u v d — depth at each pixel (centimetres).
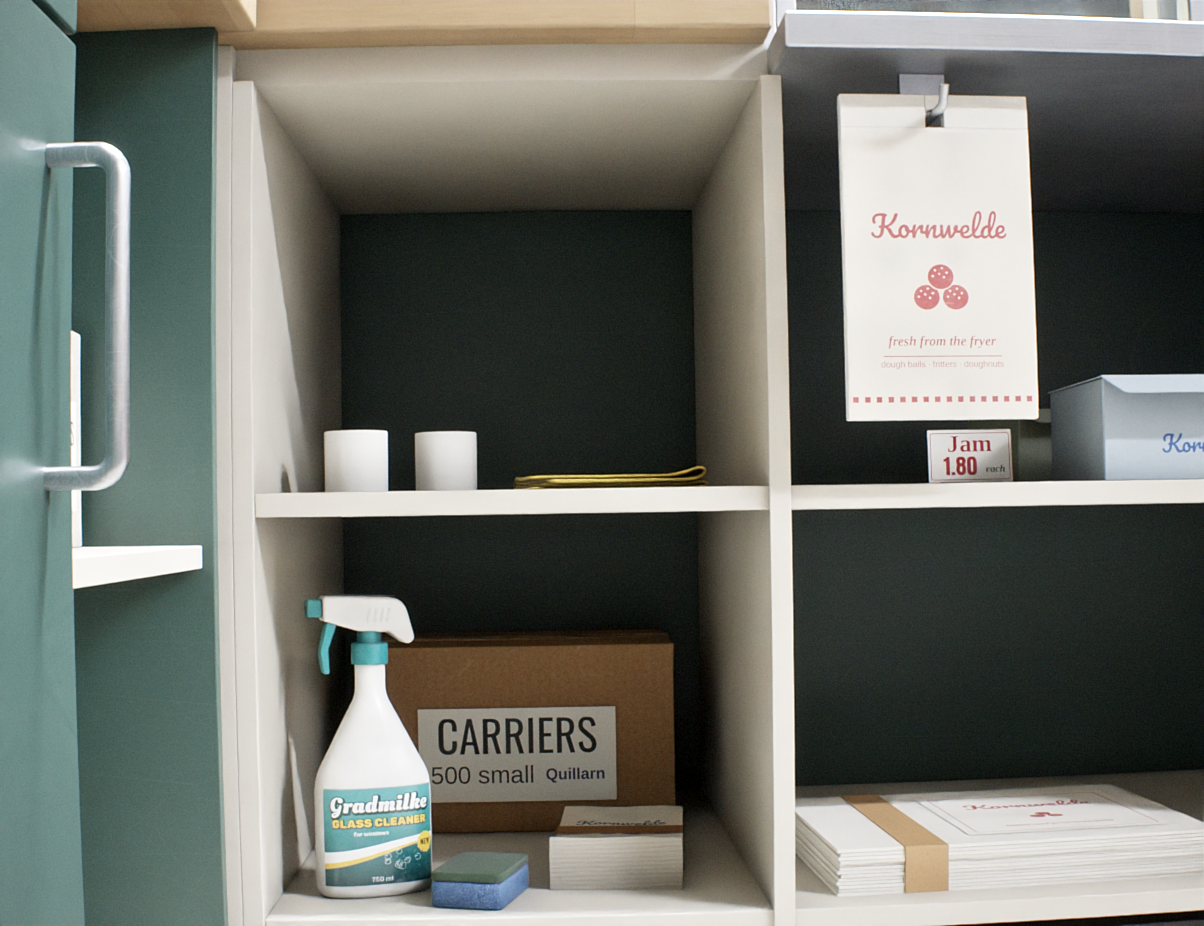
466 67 142.6
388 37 139.6
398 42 141.2
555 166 179.3
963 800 168.5
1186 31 134.1
